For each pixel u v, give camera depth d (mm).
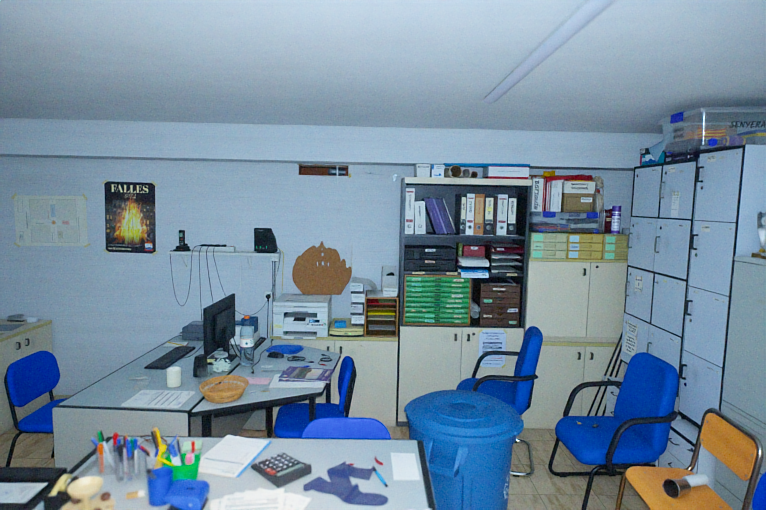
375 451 2133
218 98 2887
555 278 3893
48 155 3887
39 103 3168
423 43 1810
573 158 3901
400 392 3966
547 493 3143
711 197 2778
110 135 3828
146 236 4217
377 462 2028
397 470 1985
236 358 3334
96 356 4315
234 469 1954
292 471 1894
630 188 4242
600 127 3647
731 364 2589
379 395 3965
